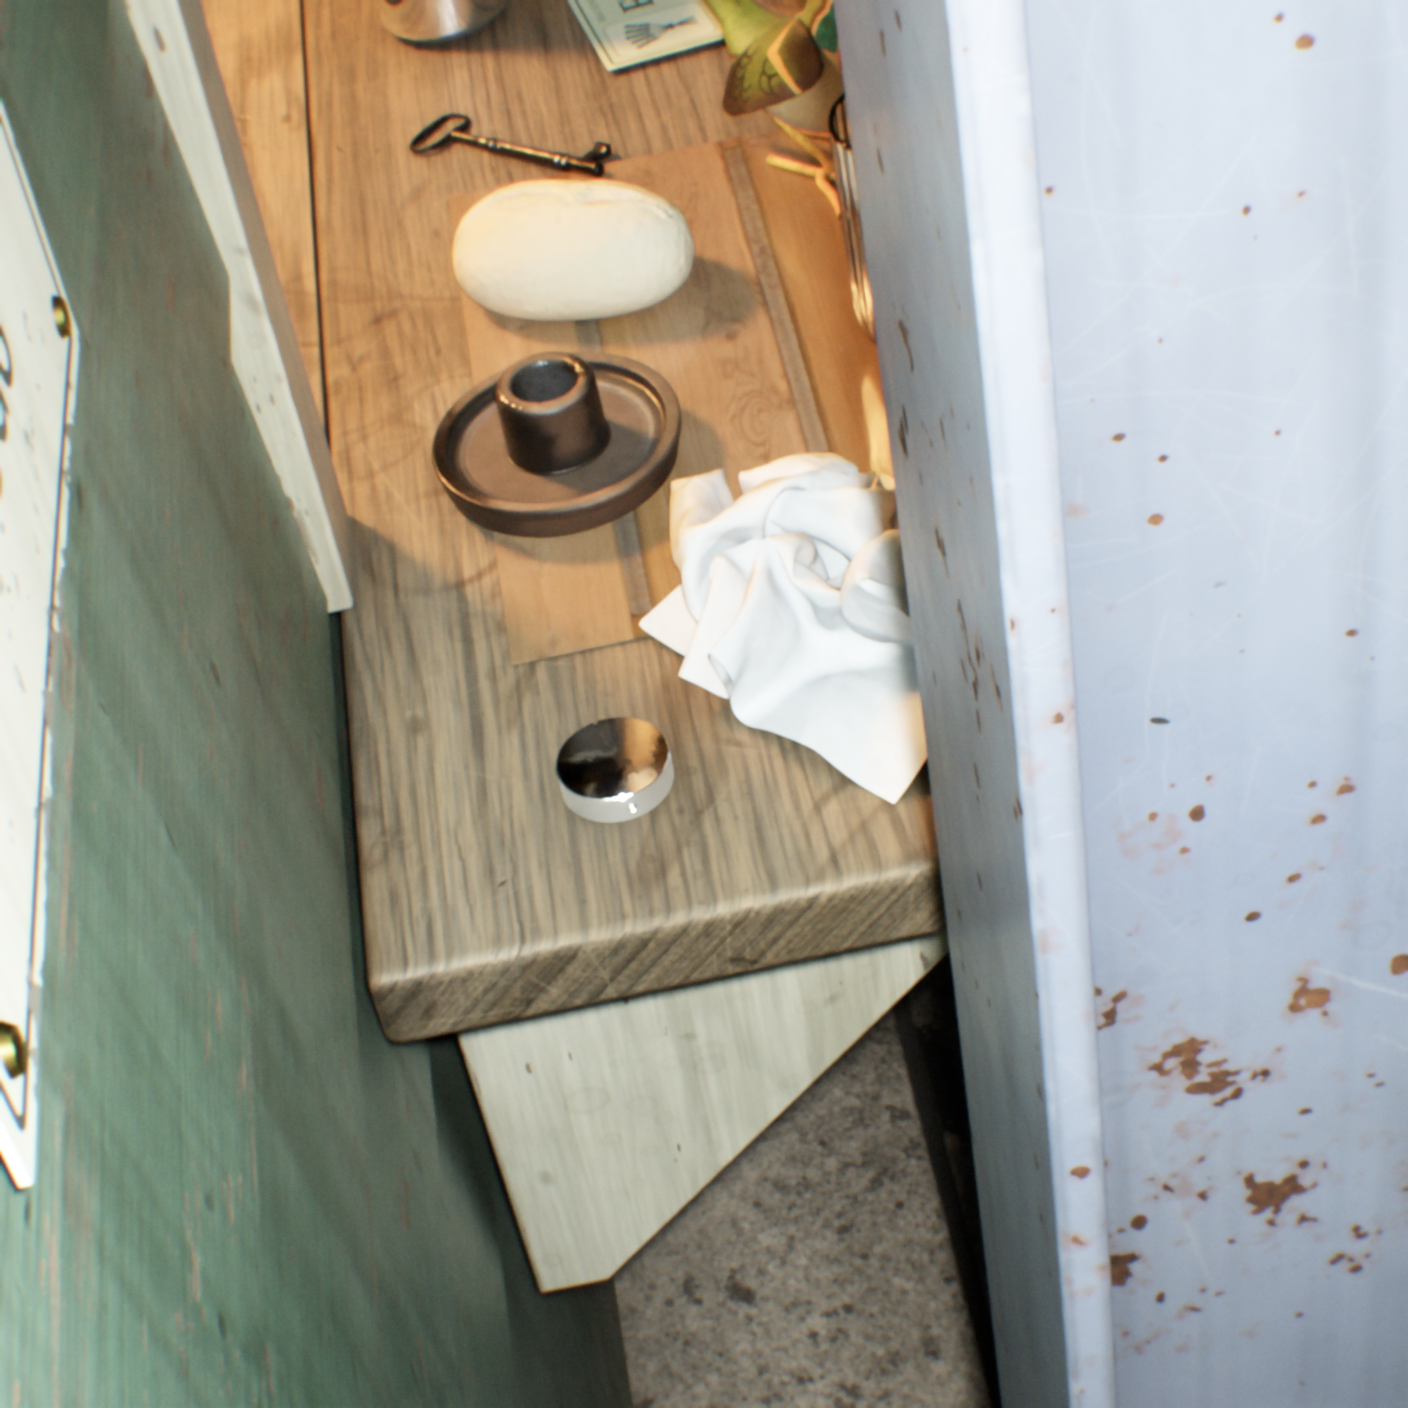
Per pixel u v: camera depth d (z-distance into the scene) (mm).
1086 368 525
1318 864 632
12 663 482
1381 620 582
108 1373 504
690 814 946
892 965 1097
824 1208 1946
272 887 813
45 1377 438
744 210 1202
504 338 1158
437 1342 934
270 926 796
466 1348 1041
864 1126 1993
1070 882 524
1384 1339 775
